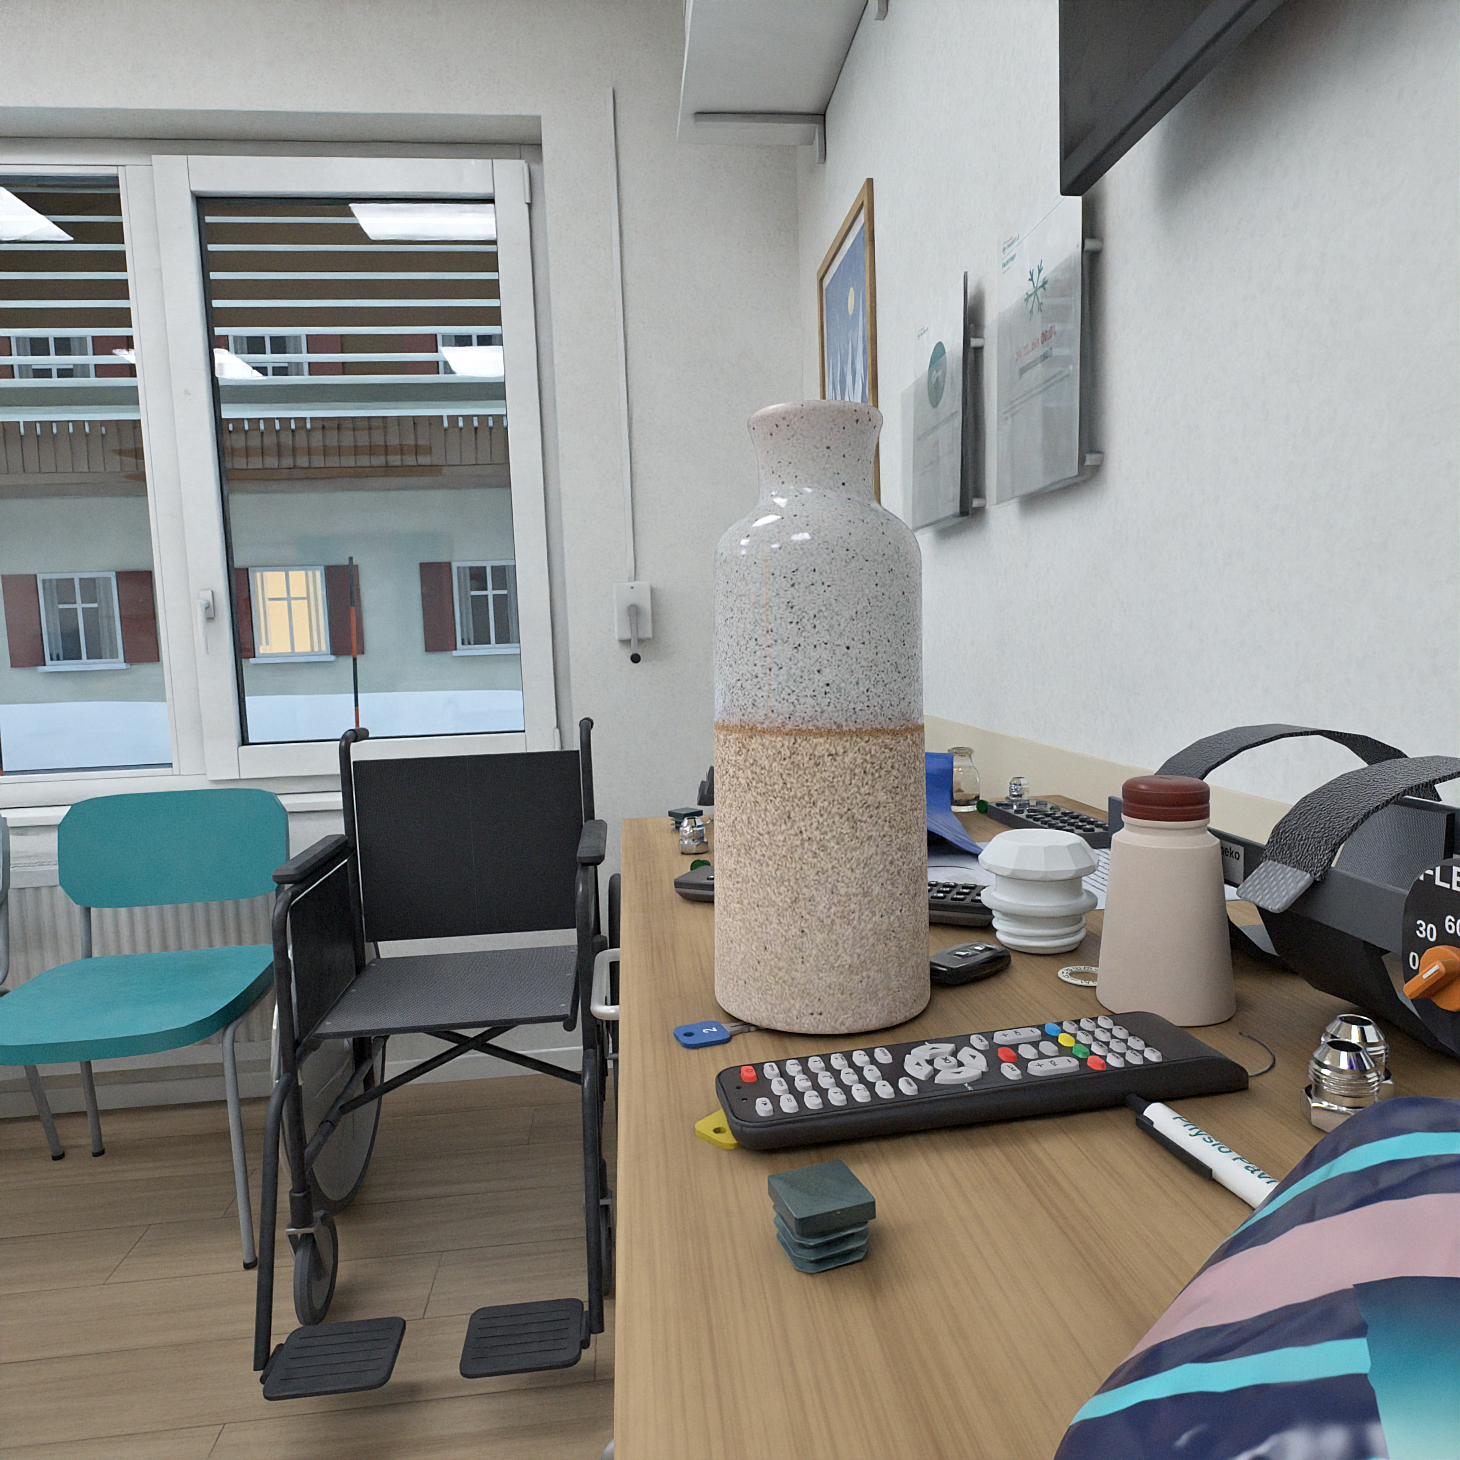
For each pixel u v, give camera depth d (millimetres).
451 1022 1582
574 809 1967
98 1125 2158
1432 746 578
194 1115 2348
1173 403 828
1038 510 1104
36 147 2316
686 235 2365
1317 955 429
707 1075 419
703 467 2419
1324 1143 233
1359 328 619
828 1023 448
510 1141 2170
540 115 2307
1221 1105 377
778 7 1697
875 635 442
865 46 1722
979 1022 464
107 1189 2036
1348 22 616
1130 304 889
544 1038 2504
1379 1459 141
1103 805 974
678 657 2454
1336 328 638
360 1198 1967
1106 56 755
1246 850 453
